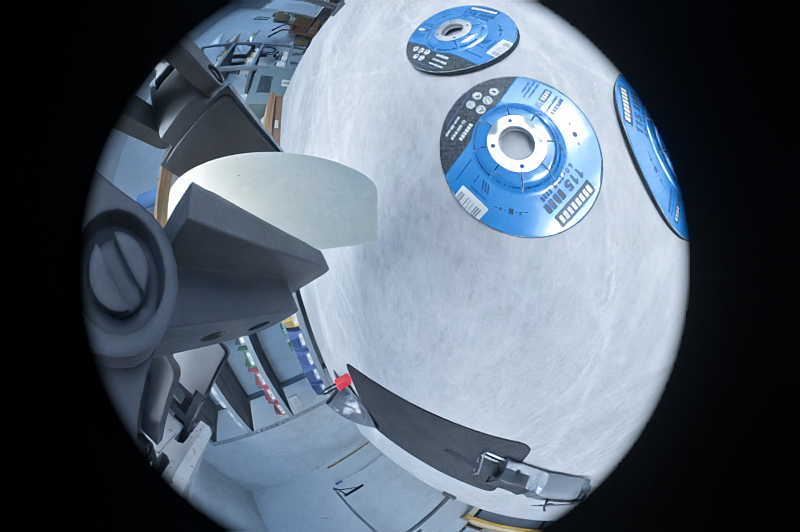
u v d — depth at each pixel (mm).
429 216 135
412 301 171
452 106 84
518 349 97
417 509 455
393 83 113
